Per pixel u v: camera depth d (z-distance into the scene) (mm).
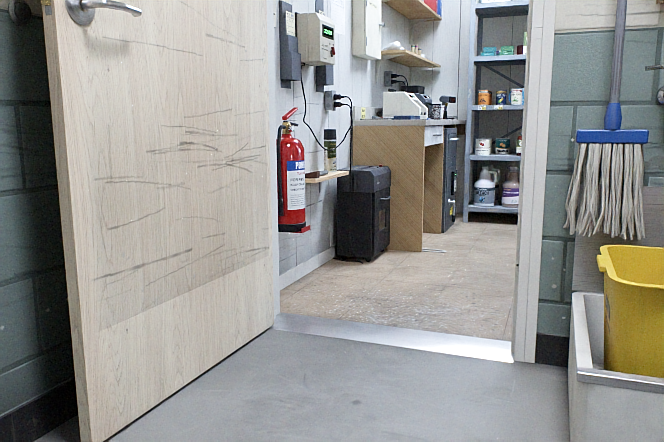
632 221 1547
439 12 4430
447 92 4638
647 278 1464
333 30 2703
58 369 1453
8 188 1289
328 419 1478
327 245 3142
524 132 1759
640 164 1534
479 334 2058
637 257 1468
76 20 1205
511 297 2484
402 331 2077
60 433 1419
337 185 3075
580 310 1546
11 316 1317
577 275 1718
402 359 1846
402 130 3266
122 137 1357
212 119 1692
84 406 1316
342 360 1841
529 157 1715
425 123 3212
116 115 1335
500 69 4462
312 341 2002
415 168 3275
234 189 1828
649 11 1554
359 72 3468
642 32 1568
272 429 1432
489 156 4162
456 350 1903
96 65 1270
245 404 1559
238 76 1809
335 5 3042
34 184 1353
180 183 1571
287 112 2387
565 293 1753
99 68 1278
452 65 4589
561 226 1726
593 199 1577
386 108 3684
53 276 1422
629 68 1593
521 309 1797
